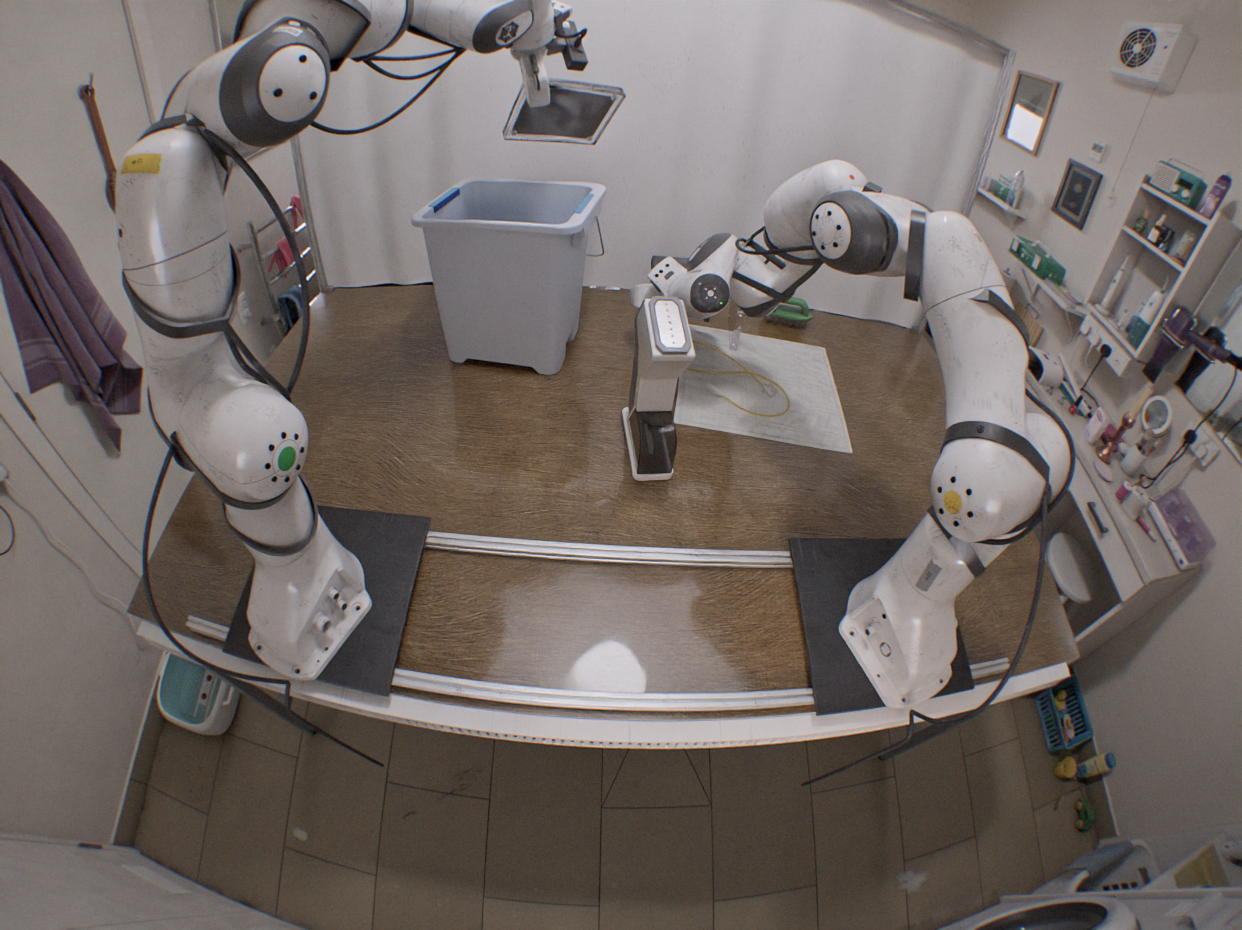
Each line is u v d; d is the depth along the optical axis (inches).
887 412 41.70
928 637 22.14
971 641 26.54
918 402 43.23
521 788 46.63
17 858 13.94
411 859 39.07
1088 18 33.65
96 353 31.57
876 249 18.90
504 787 46.51
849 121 36.79
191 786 37.83
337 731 47.98
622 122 39.35
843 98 35.07
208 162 10.72
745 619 28.03
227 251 13.14
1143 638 38.02
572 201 39.10
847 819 43.75
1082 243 50.41
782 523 32.85
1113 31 30.70
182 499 30.21
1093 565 47.28
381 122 20.42
